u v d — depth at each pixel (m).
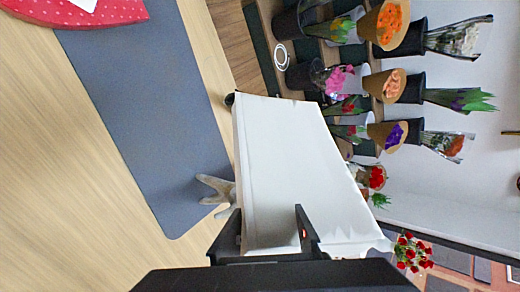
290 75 1.674
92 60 0.350
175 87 0.455
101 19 0.326
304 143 0.233
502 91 1.606
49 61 0.317
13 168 0.300
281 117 0.253
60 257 0.345
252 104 0.255
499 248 1.792
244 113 0.240
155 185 0.442
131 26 0.386
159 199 0.450
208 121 0.522
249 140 0.215
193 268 0.090
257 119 0.240
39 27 0.307
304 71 1.579
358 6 1.468
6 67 0.288
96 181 0.371
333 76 1.428
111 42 0.367
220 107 0.549
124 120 0.391
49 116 0.322
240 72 1.589
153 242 0.453
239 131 0.220
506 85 1.577
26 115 0.305
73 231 0.354
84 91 0.349
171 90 0.449
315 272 0.079
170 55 0.441
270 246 0.154
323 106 1.753
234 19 1.508
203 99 0.506
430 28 1.655
